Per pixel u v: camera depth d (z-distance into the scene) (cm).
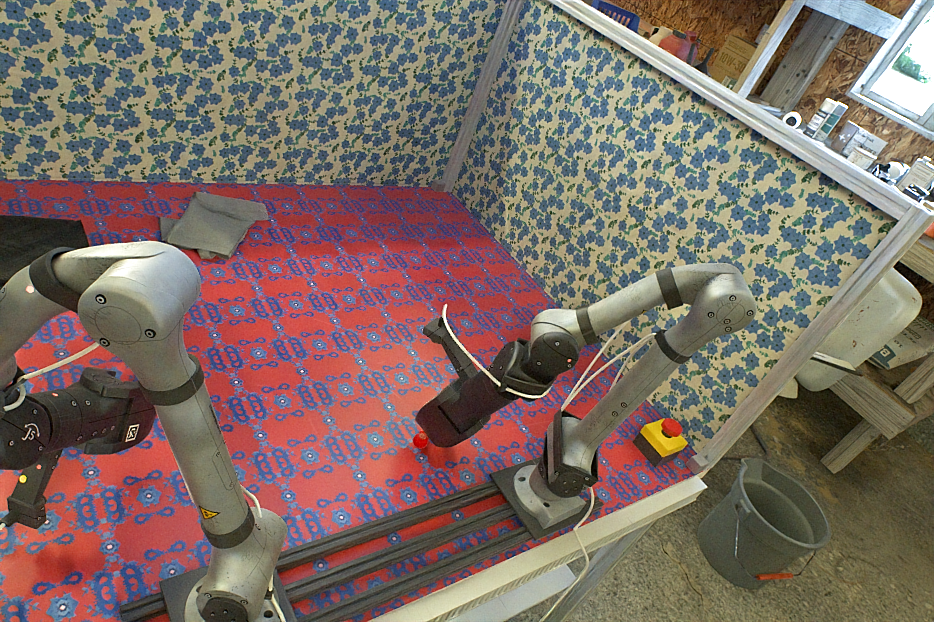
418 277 149.8
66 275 48.9
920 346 285.1
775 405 313.1
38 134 124.1
